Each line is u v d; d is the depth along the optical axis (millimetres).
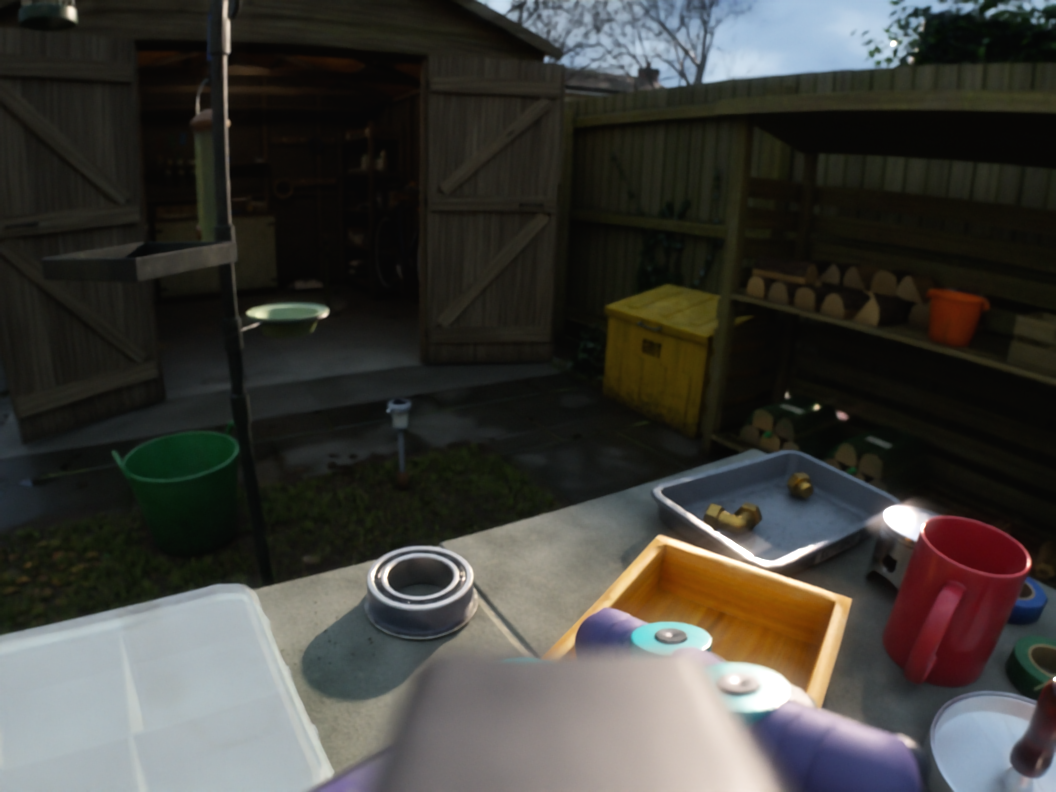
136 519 1927
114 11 2346
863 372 2438
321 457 2496
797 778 57
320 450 2562
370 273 5810
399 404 2126
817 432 2408
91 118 2350
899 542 428
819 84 2536
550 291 3775
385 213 5193
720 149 3134
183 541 1720
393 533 1970
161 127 5408
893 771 52
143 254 878
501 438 2761
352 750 312
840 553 513
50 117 2182
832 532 544
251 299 5930
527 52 3528
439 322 3714
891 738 55
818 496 615
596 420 3012
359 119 6448
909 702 337
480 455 2572
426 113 3341
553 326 3870
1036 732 247
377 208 5790
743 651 383
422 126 3387
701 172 3285
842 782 53
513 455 2591
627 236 3919
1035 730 248
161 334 4472
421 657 390
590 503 604
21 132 2088
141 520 1924
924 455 2079
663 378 2915
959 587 326
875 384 2393
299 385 3371
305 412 2987
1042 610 395
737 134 2206
